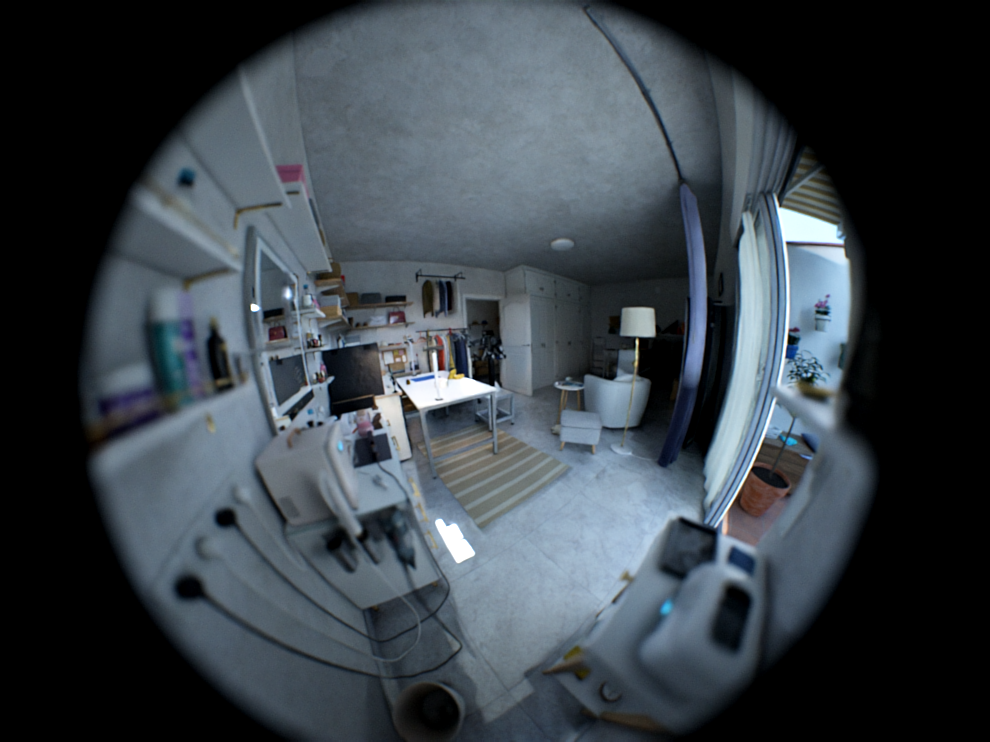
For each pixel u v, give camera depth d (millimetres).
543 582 771
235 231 247
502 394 2594
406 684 280
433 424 2907
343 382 1542
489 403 2480
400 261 2863
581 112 485
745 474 578
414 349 3346
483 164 1027
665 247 1967
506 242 2551
